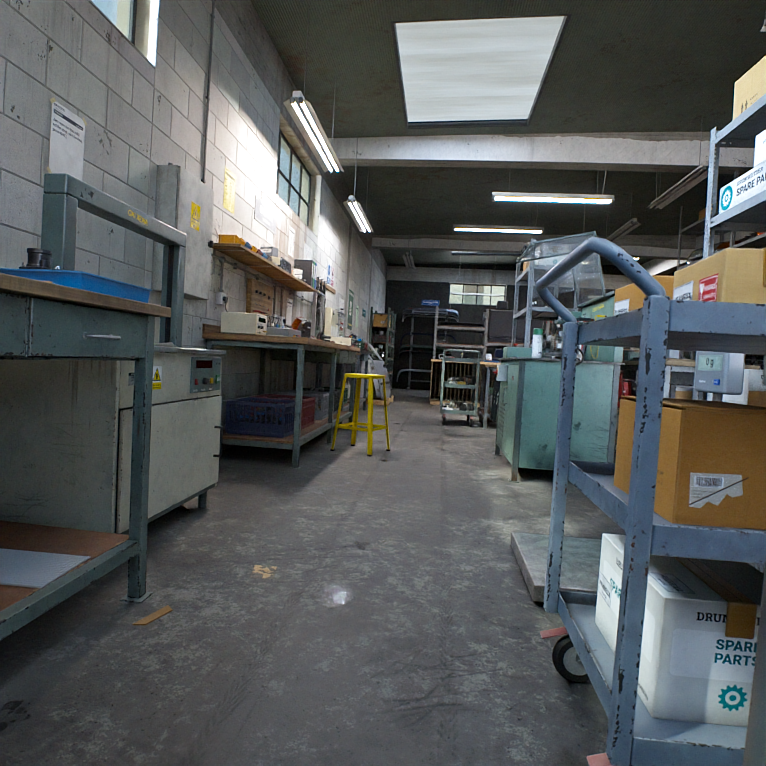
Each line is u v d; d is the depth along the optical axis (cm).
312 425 455.3
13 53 192.4
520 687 127.9
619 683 81.8
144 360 158.2
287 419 382.9
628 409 115.8
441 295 1517.4
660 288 79.6
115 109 255.4
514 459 361.4
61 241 178.5
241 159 416.4
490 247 1155.7
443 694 123.7
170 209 295.8
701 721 90.3
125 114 263.6
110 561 146.0
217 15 357.0
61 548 150.0
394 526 250.0
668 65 485.5
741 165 616.3
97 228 248.6
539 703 121.9
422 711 117.1
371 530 242.2
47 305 116.2
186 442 228.0
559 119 603.9
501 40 469.4
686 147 623.0
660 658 90.8
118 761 97.0
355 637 147.5
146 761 97.5
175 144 314.5
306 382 670.2
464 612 166.2
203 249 329.7
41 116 208.8
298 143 580.8
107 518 179.8
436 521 261.6
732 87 518.5
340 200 811.5
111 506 179.4
